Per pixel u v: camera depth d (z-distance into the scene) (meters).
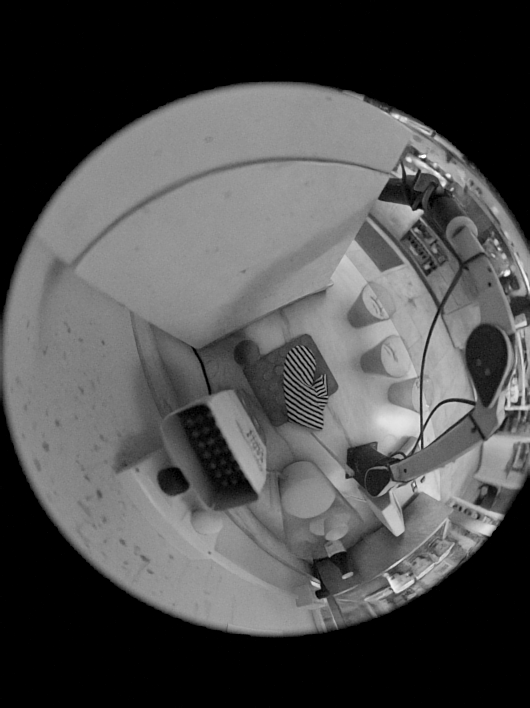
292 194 0.105
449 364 1.432
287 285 0.285
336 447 0.357
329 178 0.092
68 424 0.073
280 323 0.392
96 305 0.180
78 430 0.085
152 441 0.212
